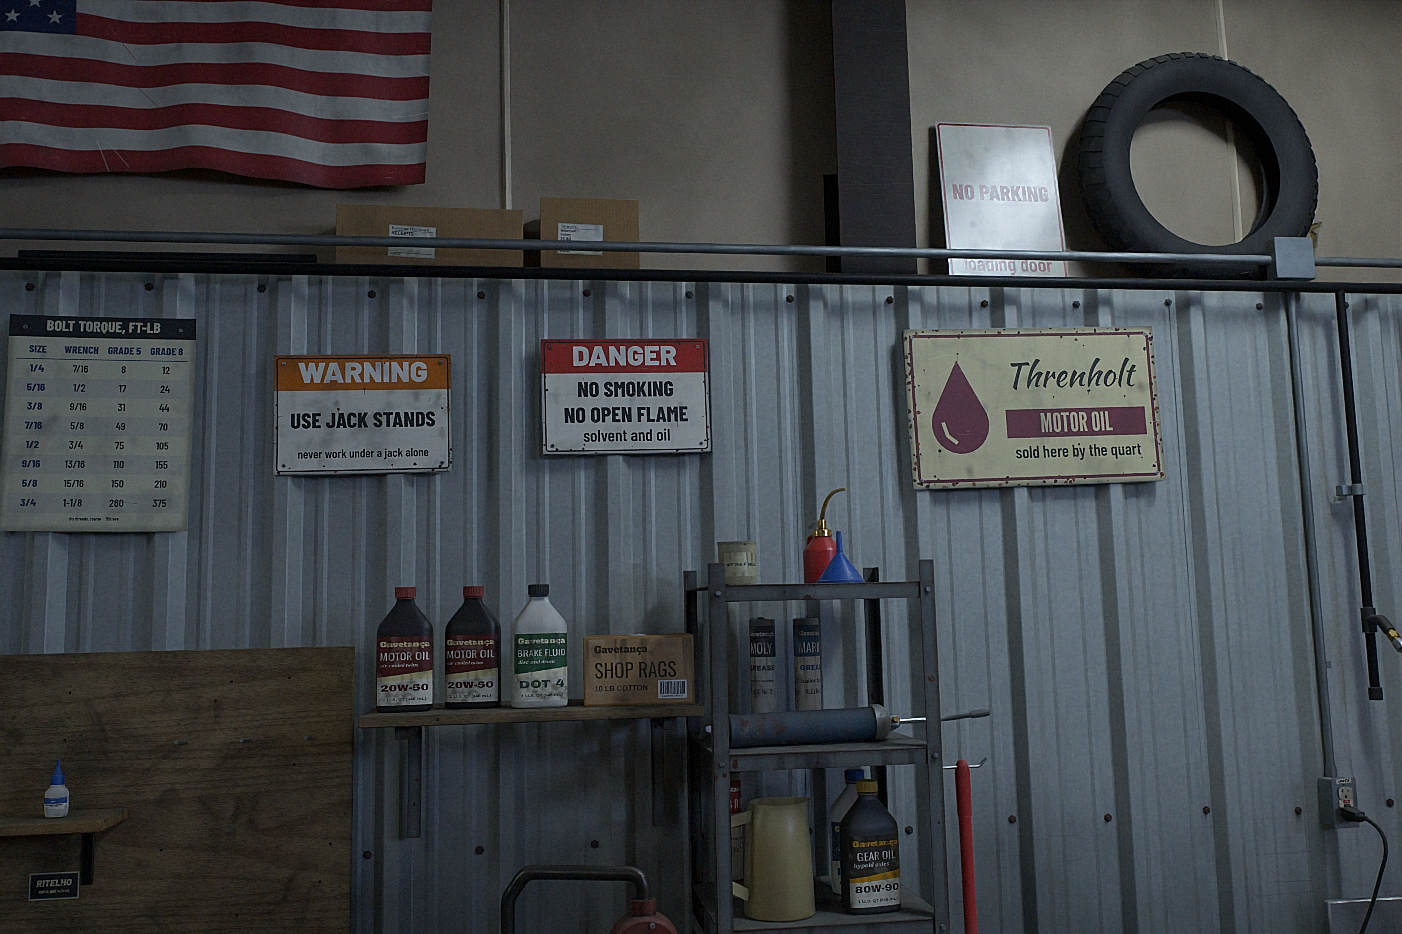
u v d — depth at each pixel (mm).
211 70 2686
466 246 2565
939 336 2706
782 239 2871
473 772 2477
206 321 2513
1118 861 2647
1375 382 2854
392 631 2226
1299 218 2915
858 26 2815
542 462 2576
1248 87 2953
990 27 3014
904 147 2793
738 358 2668
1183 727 2708
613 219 2683
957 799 2183
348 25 2730
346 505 2509
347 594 2487
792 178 2890
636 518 2592
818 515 2620
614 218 2683
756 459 2645
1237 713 2731
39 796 2306
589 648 2271
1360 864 2727
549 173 2811
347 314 2558
